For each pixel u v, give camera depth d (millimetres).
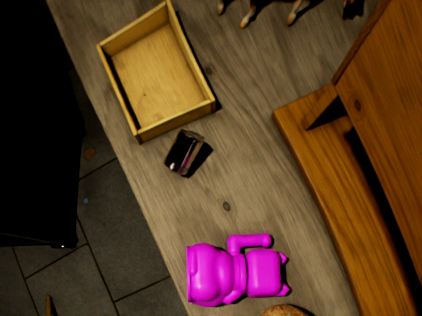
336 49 368
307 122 362
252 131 410
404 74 168
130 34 409
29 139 1098
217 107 417
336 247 395
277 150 406
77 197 1283
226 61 404
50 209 1107
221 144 423
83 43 451
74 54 457
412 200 202
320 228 405
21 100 1296
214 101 387
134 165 458
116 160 1224
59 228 1116
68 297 1345
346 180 370
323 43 370
